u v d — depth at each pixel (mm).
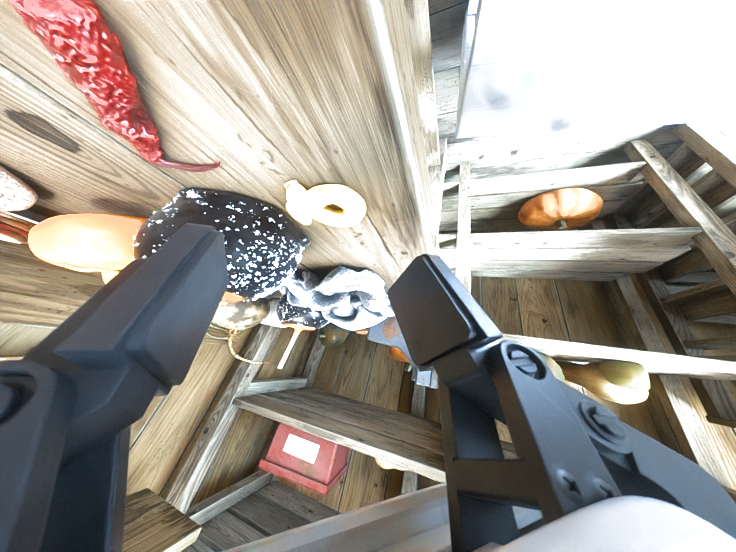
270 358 823
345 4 51
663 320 683
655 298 713
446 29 561
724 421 514
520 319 874
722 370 375
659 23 142
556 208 748
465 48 309
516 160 869
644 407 636
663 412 584
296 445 528
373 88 67
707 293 592
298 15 55
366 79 65
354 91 69
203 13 57
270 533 528
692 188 615
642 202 830
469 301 59
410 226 134
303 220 121
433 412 770
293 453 520
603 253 643
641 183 721
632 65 162
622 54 157
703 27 140
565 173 733
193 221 113
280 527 547
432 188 661
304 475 491
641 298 799
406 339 75
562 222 779
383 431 527
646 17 140
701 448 509
